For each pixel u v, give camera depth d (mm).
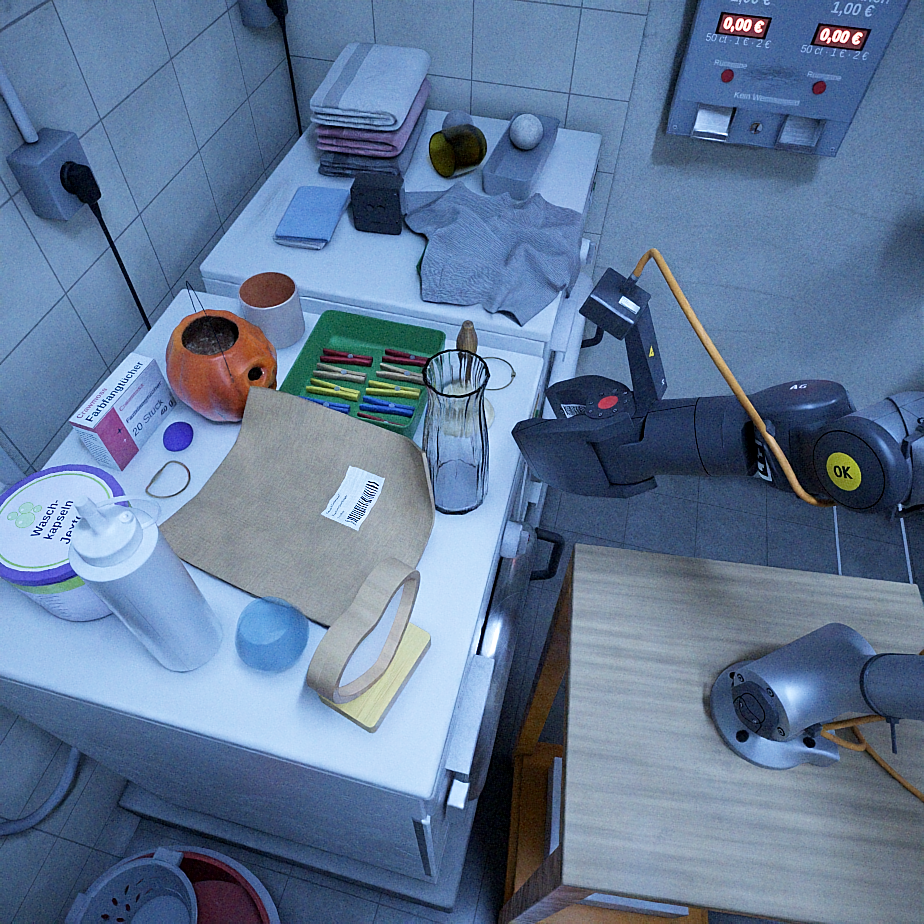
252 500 816
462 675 705
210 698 681
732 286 1595
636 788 648
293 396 838
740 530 1977
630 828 628
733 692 616
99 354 1060
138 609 575
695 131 1229
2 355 883
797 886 602
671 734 678
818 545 1951
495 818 1519
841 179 1347
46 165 832
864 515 2015
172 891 1282
